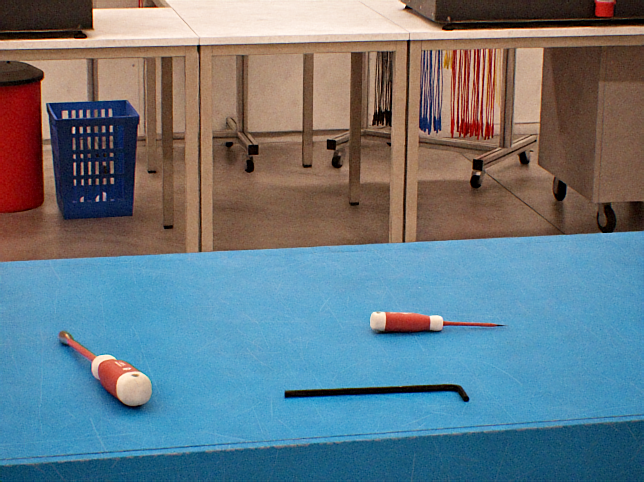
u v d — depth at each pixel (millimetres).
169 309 2075
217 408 1775
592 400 1809
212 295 2128
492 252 2318
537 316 2067
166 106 6037
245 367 1890
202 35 5455
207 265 2247
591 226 6255
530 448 1745
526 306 2102
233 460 1682
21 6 5336
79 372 1869
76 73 7192
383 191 6693
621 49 5941
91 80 6934
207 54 5453
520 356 1933
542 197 6636
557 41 5679
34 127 6322
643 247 2349
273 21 5733
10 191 6306
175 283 2172
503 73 6827
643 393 1830
